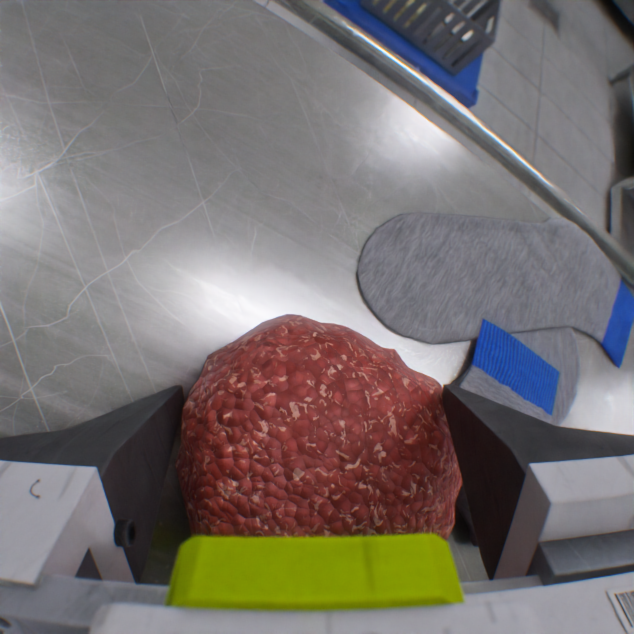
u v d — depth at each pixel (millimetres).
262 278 182
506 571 93
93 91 162
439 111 284
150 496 112
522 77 1950
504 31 1974
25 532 67
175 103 177
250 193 186
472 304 230
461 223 237
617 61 2623
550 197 321
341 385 133
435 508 135
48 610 56
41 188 148
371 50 259
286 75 205
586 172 2050
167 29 181
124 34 171
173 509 151
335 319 194
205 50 188
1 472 80
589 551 77
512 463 94
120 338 153
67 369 143
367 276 203
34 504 73
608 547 77
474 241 239
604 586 70
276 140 196
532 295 254
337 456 125
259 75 198
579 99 2190
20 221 143
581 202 1967
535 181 312
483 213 251
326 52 220
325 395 129
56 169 151
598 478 81
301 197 197
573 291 276
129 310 156
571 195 1935
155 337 159
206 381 133
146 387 154
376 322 203
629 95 2580
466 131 292
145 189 166
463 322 224
